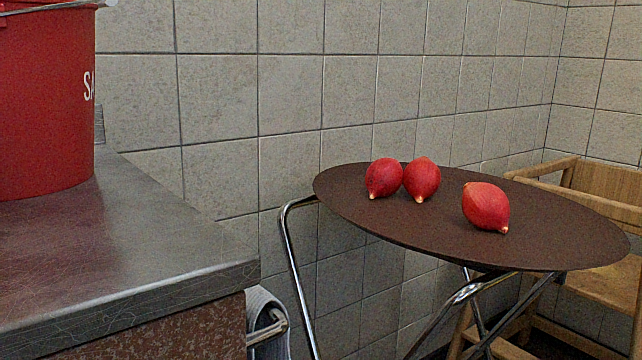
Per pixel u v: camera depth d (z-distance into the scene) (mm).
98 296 295
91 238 378
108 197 473
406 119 1157
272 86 895
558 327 1592
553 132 1599
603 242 695
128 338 315
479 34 1251
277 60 888
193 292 332
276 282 1023
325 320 1151
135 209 443
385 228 731
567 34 1514
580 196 1059
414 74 1132
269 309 456
